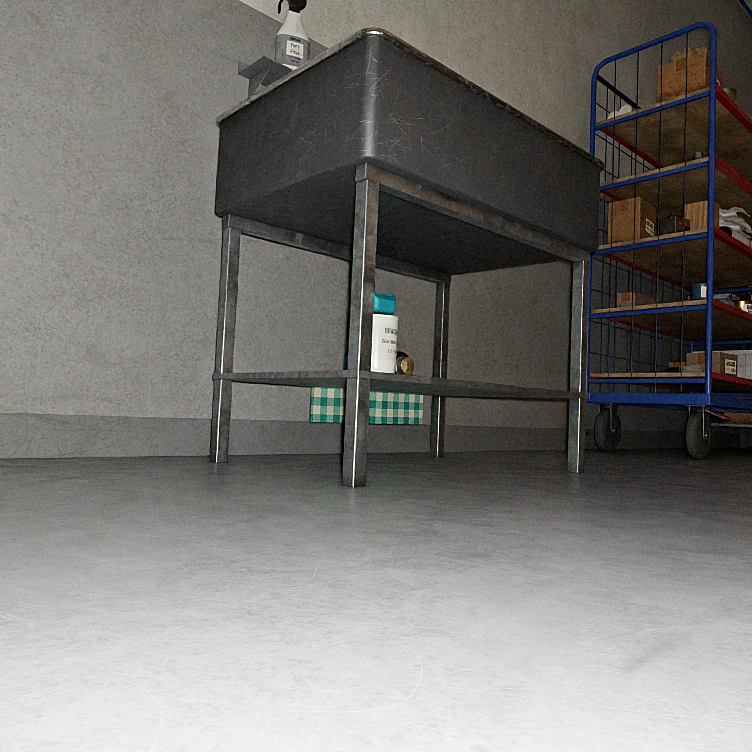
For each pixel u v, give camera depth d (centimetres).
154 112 165.6
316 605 46.1
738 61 467.3
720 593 54.4
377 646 38.6
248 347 183.9
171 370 168.0
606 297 328.3
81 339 152.7
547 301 290.7
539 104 288.1
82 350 152.8
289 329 193.7
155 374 165.0
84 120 153.7
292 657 36.3
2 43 142.0
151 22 165.3
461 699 31.9
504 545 70.6
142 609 43.5
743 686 35.1
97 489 99.8
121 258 159.4
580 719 30.3
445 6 244.7
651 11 368.5
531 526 83.7
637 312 282.8
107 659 34.8
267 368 188.2
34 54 146.4
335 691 32.2
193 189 172.8
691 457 281.8
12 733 26.8
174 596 46.7
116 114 158.9
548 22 294.0
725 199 312.3
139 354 162.2
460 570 58.3
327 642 38.9
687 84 277.1
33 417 145.1
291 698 31.2
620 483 147.8
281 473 136.1
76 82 152.6
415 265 201.5
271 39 190.5
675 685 34.8
